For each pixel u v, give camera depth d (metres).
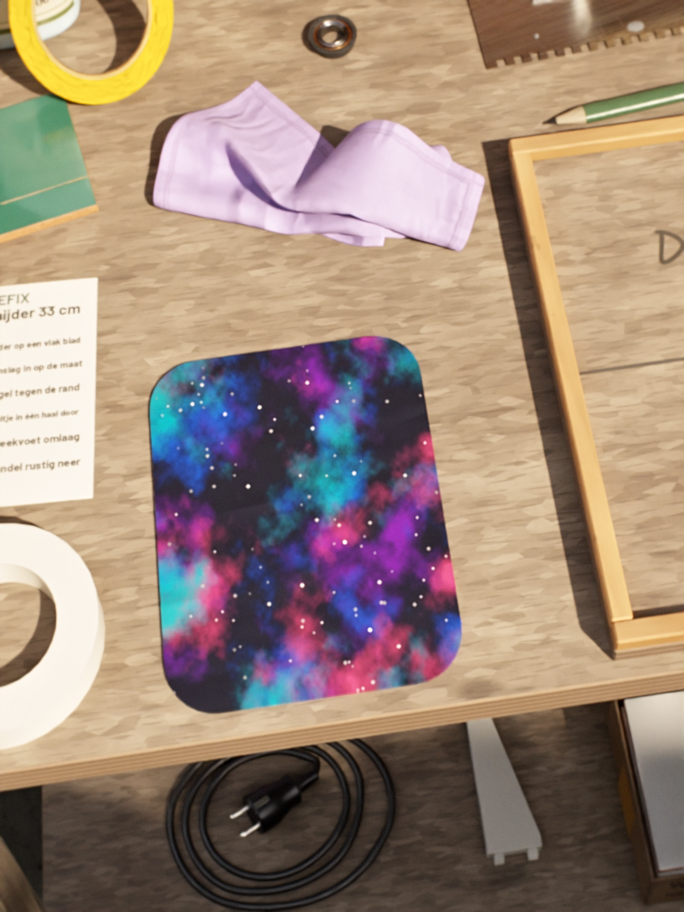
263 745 0.846
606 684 0.842
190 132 1.015
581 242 0.971
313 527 0.891
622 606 0.837
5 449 0.928
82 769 0.840
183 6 1.105
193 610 0.869
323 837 1.455
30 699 0.828
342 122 1.045
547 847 1.441
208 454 0.918
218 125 1.008
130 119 1.054
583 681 0.841
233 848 1.453
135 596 0.878
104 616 0.872
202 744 0.835
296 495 0.902
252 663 0.851
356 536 0.887
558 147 0.998
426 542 0.883
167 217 1.011
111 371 0.954
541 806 1.460
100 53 1.086
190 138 1.015
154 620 0.870
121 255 0.998
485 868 1.434
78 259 0.998
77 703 0.845
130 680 0.853
